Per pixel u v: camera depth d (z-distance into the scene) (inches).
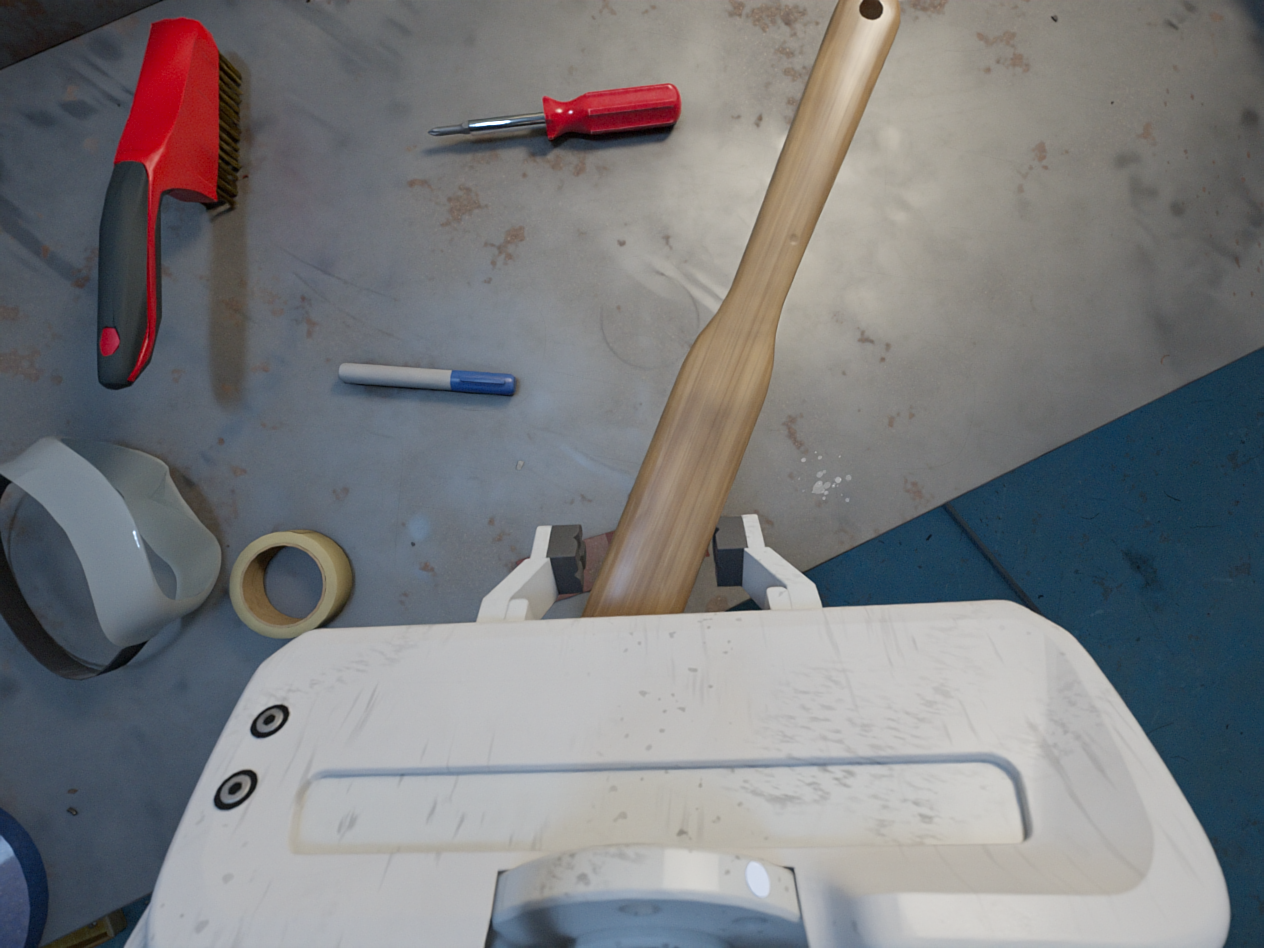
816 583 52.40
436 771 4.64
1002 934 3.16
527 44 18.05
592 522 17.57
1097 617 52.93
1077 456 53.42
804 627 5.32
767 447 17.78
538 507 17.54
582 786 4.47
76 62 17.68
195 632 17.16
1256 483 53.76
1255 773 52.77
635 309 17.83
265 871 4.09
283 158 17.73
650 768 4.53
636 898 3.35
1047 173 18.32
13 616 16.49
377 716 4.99
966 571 52.78
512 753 4.63
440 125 17.89
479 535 17.47
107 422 17.31
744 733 4.59
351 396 17.52
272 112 17.77
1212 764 52.71
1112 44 18.53
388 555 17.38
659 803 4.32
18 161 17.53
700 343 7.19
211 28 17.82
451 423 17.57
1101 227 18.30
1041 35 18.48
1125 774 3.92
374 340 17.60
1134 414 53.70
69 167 17.56
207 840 4.28
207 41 16.11
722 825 4.16
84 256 17.47
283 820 4.37
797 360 17.90
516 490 17.54
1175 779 52.57
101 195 17.55
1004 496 53.12
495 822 4.31
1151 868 3.41
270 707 5.14
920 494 17.85
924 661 4.94
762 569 6.48
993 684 4.72
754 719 4.67
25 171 17.52
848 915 3.40
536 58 18.04
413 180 17.81
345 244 17.68
